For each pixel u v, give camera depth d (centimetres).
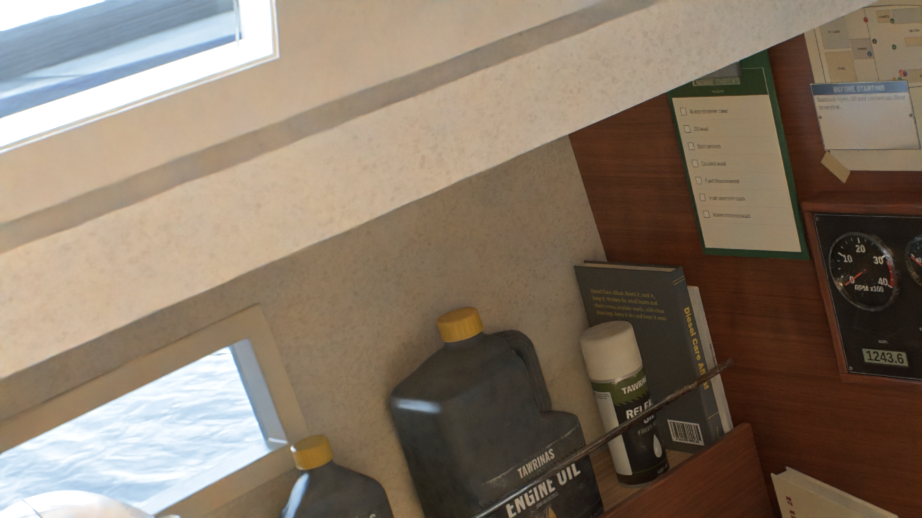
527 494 198.6
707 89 202.2
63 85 116.7
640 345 219.2
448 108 123.2
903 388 196.7
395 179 120.4
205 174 110.3
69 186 104.0
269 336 195.5
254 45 113.6
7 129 102.4
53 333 103.9
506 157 127.1
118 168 106.1
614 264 219.2
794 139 198.3
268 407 197.1
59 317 104.1
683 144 208.2
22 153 101.9
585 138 222.1
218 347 191.4
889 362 196.5
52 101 116.1
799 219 200.1
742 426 217.2
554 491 201.5
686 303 212.1
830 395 210.9
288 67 114.0
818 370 210.5
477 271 215.0
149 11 186.4
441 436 192.7
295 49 114.0
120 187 106.3
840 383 208.9
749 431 217.6
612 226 225.3
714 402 216.6
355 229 203.4
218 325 191.4
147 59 120.9
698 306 212.7
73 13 181.8
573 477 203.6
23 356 102.7
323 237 116.6
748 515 218.6
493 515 195.8
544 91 129.2
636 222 221.9
